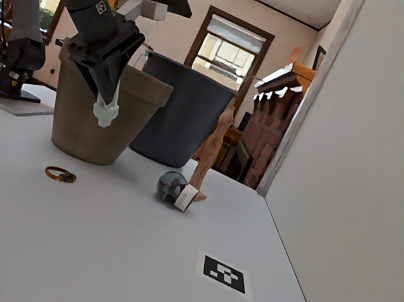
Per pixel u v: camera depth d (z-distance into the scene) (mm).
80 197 571
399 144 537
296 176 1008
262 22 4970
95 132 716
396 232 443
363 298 443
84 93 686
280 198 1062
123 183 731
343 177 686
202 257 570
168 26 5063
